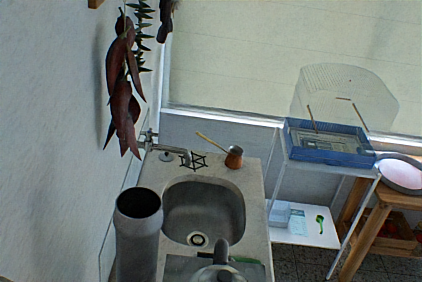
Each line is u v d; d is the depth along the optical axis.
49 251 0.617
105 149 0.923
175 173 1.611
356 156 1.850
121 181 1.205
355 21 1.807
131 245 0.528
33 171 0.512
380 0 1.750
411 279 2.431
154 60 1.634
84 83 0.687
